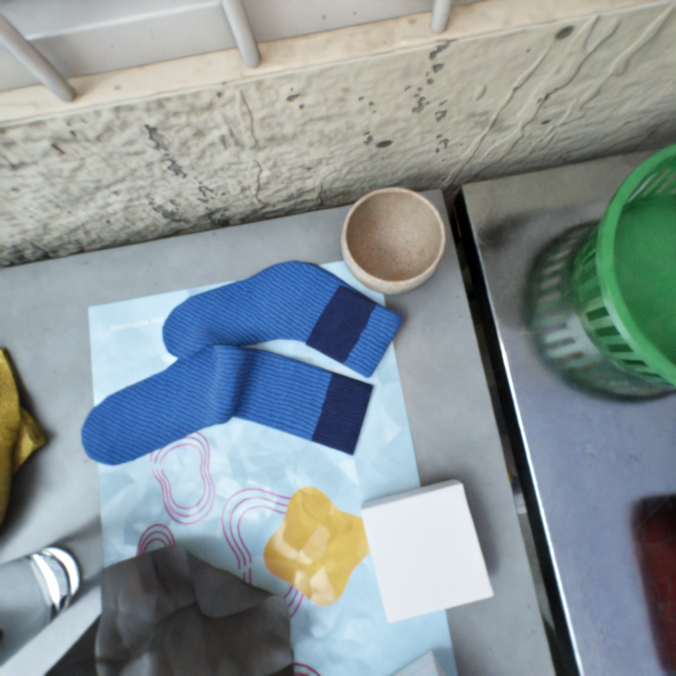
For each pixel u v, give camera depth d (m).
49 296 0.378
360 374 0.343
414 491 0.322
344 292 0.359
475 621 0.318
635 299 0.354
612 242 0.285
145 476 0.346
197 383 0.354
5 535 0.342
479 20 0.239
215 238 0.382
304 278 0.366
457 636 0.316
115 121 0.251
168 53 0.236
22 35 0.203
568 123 0.342
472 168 0.389
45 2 0.216
